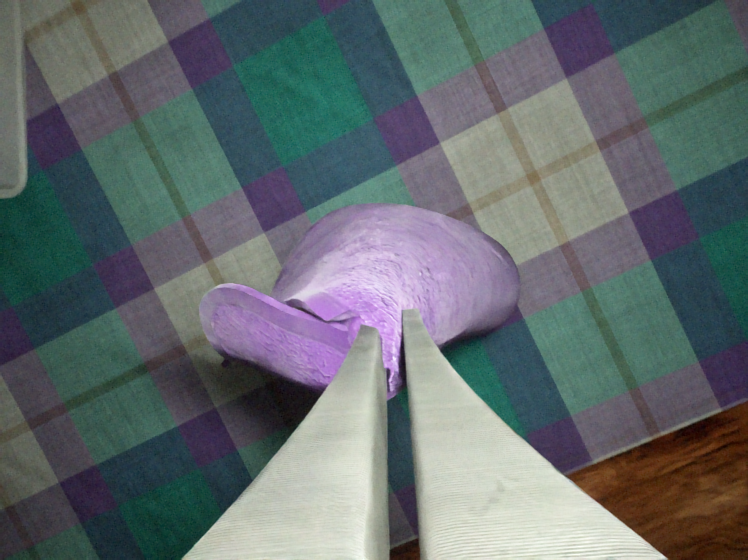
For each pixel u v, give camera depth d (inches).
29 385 16.84
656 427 15.41
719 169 14.63
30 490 17.17
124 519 17.00
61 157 16.07
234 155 15.65
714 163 14.62
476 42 14.82
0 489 17.25
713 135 14.56
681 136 14.63
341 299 4.12
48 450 16.99
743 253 14.78
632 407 15.41
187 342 16.30
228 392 16.34
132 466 16.82
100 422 16.77
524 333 15.46
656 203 14.84
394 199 15.40
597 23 14.53
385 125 15.23
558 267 15.21
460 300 6.23
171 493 16.80
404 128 15.19
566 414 15.58
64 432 16.89
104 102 15.81
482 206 15.22
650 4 14.38
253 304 4.52
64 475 17.03
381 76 15.11
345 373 3.26
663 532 15.71
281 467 2.39
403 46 14.99
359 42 15.07
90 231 16.22
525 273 15.30
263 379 16.21
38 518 17.23
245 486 16.58
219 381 16.33
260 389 16.25
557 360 15.45
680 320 15.08
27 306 16.60
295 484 2.26
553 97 14.79
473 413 2.60
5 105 15.41
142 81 15.67
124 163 15.94
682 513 15.62
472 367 15.67
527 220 15.15
